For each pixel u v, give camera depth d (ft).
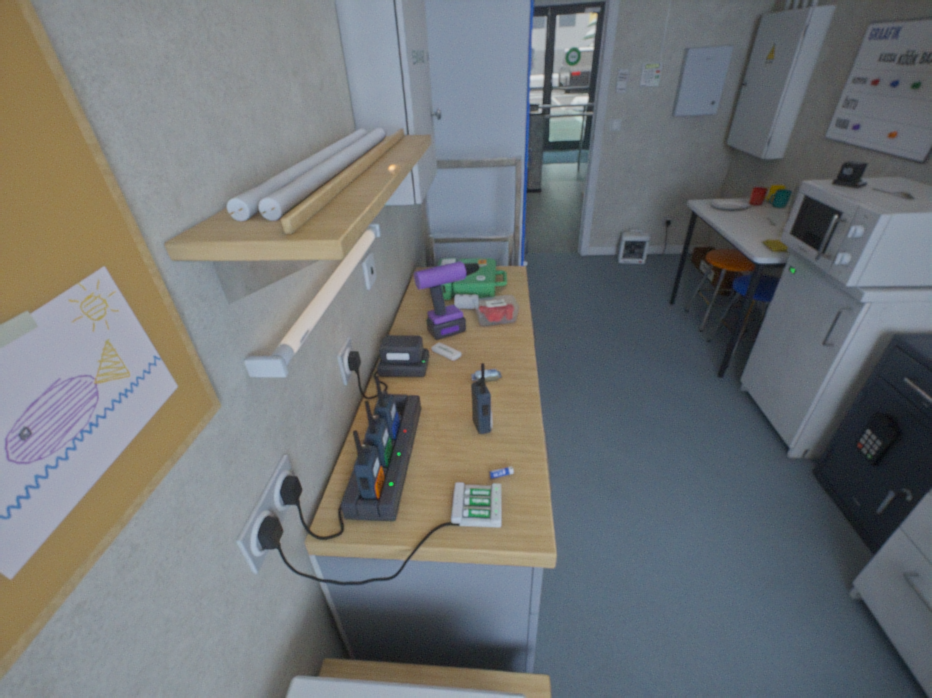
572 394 8.166
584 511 6.105
